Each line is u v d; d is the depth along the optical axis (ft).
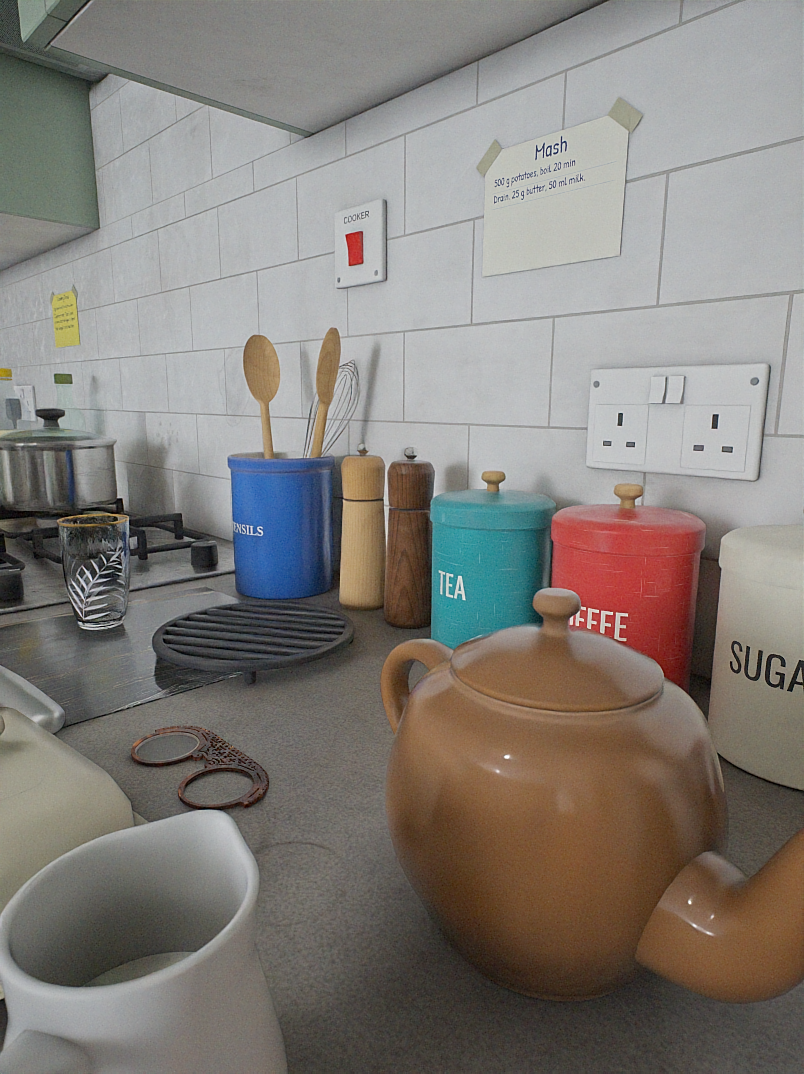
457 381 2.419
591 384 2.016
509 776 0.792
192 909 0.698
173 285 3.807
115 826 0.999
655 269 1.868
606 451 2.006
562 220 2.045
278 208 3.037
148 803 1.310
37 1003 0.502
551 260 2.087
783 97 1.609
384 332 2.654
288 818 1.264
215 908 0.686
